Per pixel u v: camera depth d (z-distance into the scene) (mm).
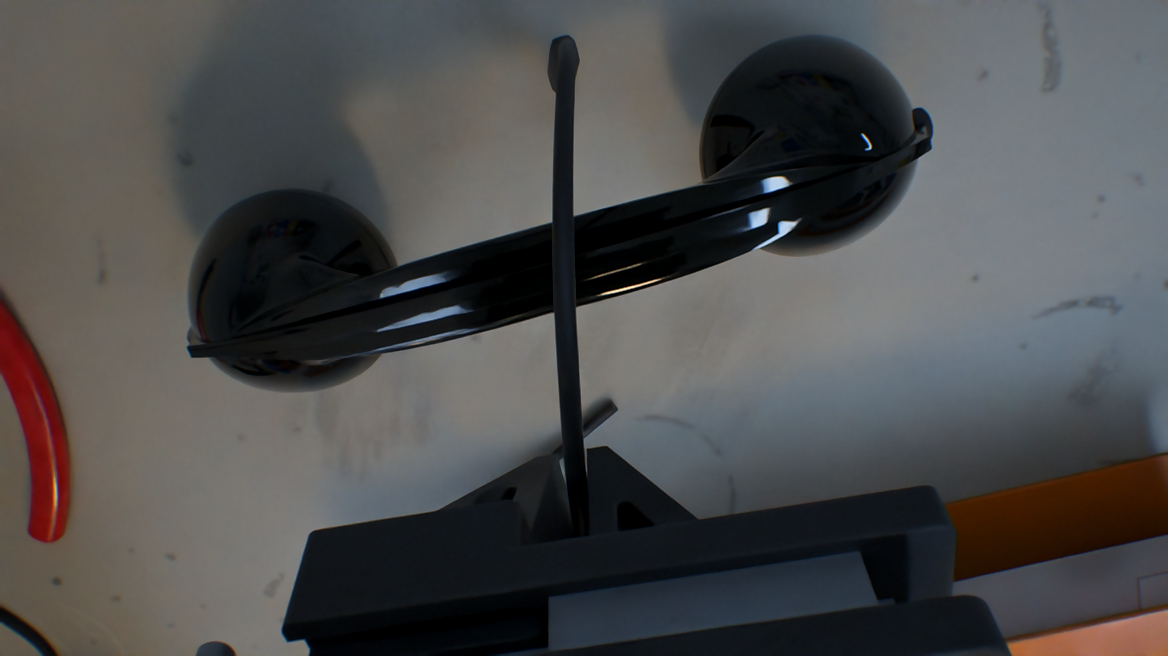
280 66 278
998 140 287
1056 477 329
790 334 310
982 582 317
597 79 280
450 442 323
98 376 313
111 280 302
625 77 280
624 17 274
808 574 111
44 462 313
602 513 157
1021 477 329
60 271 300
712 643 103
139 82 280
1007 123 285
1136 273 303
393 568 121
